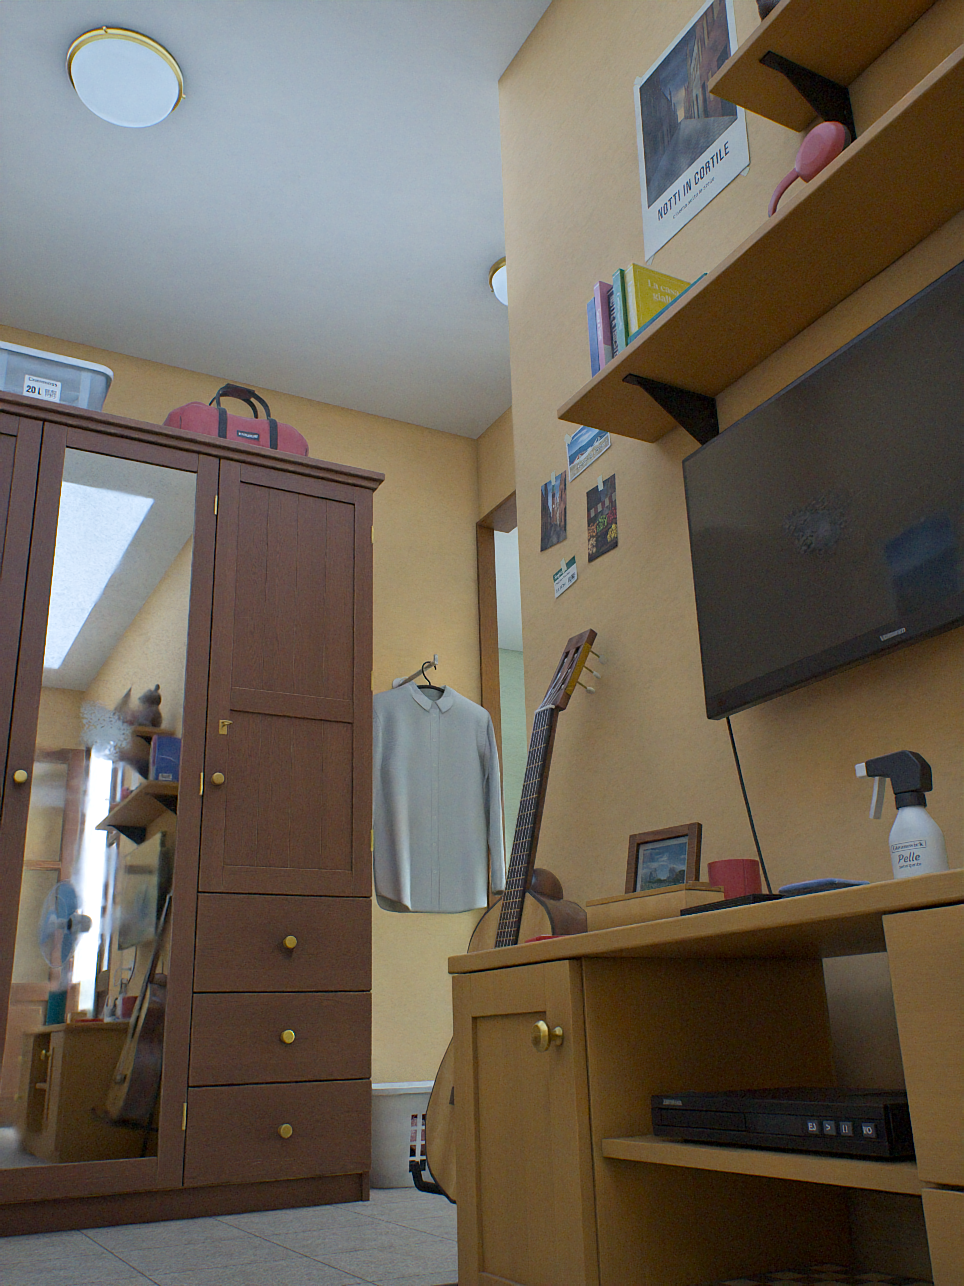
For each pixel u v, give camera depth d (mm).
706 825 1816
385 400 4361
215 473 3394
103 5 2681
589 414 1976
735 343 1787
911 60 1636
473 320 3894
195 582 3258
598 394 1916
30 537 3146
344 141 3106
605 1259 1226
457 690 4255
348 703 3374
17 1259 2296
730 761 1785
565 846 2174
